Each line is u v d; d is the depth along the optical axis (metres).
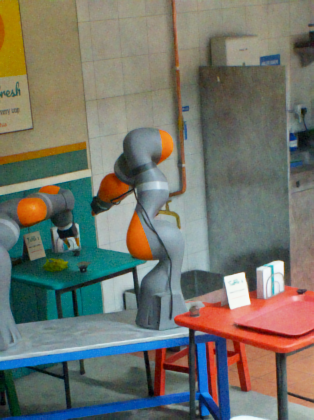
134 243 4.365
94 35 5.579
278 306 4.104
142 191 4.397
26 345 4.337
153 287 4.414
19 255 5.497
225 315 4.063
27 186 5.441
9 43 5.222
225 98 6.047
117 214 5.918
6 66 5.233
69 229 5.059
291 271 6.034
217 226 6.371
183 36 6.011
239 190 6.157
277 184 5.929
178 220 5.973
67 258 5.135
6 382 4.966
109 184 4.723
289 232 5.960
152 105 5.947
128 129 5.858
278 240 6.037
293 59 6.685
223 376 4.443
